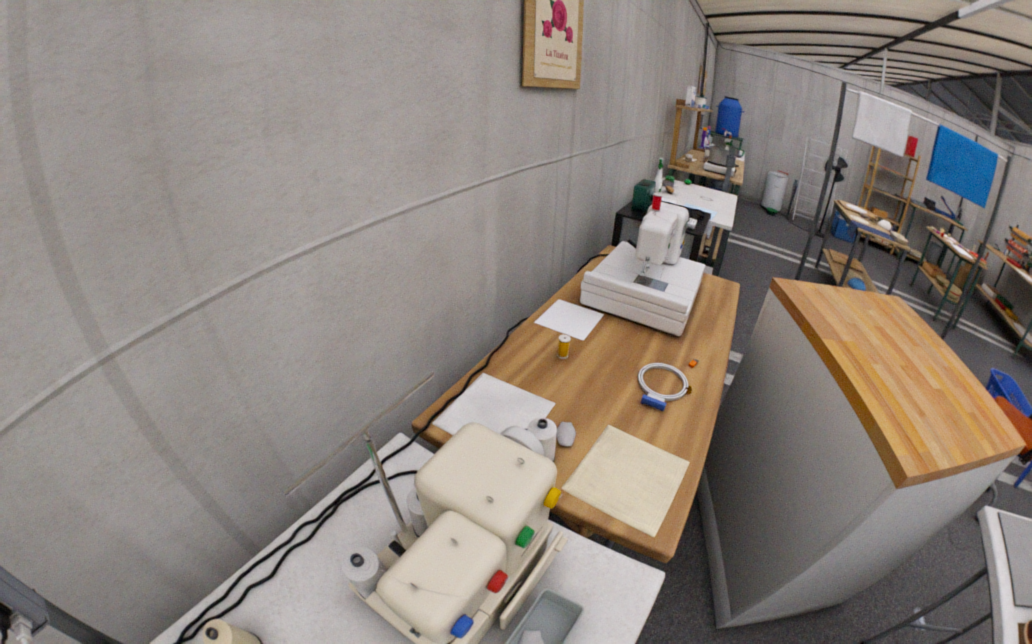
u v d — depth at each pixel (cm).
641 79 191.1
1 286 18.5
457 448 44.5
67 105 21.2
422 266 91.6
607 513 63.0
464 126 87.3
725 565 99.3
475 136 91.9
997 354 193.4
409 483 67.9
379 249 78.6
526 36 92.4
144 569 39.5
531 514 39.2
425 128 77.4
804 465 74.6
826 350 74.2
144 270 38.0
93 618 26.6
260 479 63.9
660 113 248.7
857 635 68.7
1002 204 263.0
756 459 99.5
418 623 26.8
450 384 118.1
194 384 48.7
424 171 81.8
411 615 27.3
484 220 107.0
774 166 510.7
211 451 53.0
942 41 217.6
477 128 91.5
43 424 25.0
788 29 364.0
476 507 37.8
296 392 68.9
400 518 53.6
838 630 73.8
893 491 43.0
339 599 46.4
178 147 37.6
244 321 55.5
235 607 40.2
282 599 44.1
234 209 48.8
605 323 115.5
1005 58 152.0
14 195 18.1
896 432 49.3
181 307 44.6
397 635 42.8
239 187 48.4
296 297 64.1
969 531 79.6
